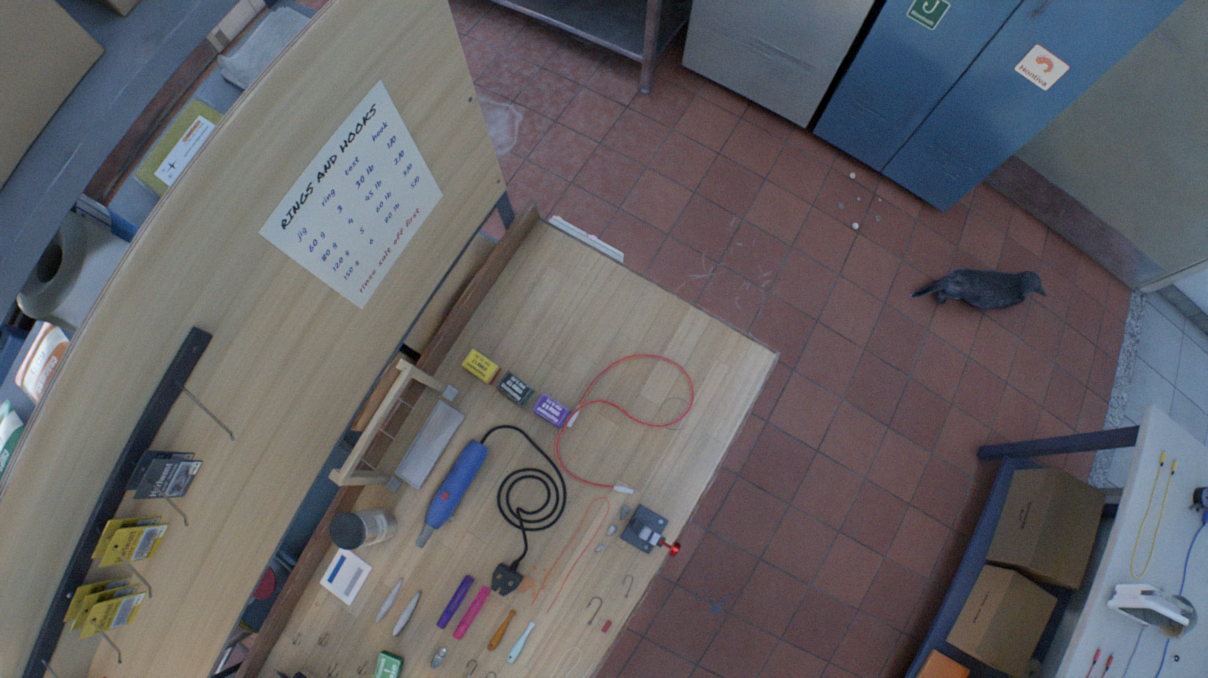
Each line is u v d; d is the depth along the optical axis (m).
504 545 0.941
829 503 1.739
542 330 1.039
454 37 0.622
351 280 0.710
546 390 1.012
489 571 0.929
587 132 2.054
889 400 1.828
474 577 0.925
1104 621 0.902
